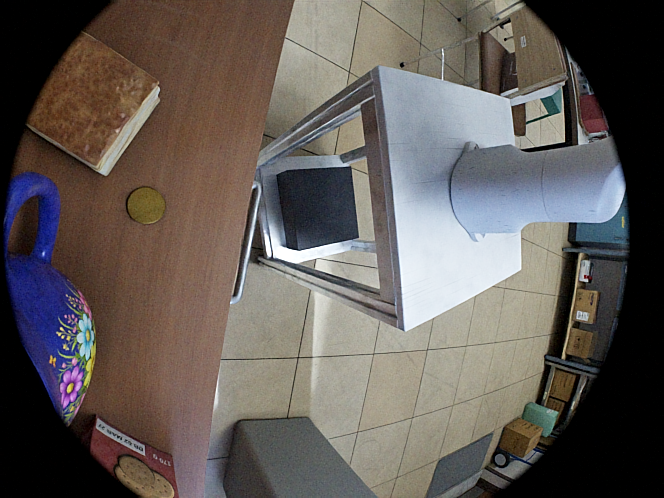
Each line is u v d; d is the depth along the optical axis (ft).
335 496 2.547
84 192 0.547
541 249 8.201
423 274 1.427
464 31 5.757
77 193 0.540
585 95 3.194
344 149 4.212
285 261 2.963
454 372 6.017
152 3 0.576
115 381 0.587
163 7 0.591
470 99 1.592
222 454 3.464
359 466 4.735
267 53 0.734
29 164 0.482
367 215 4.497
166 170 0.630
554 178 1.083
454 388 6.076
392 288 1.420
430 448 5.819
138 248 0.609
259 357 3.687
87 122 0.461
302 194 2.985
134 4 0.554
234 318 3.497
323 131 1.855
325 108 1.648
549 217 1.184
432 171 1.426
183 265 0.660
